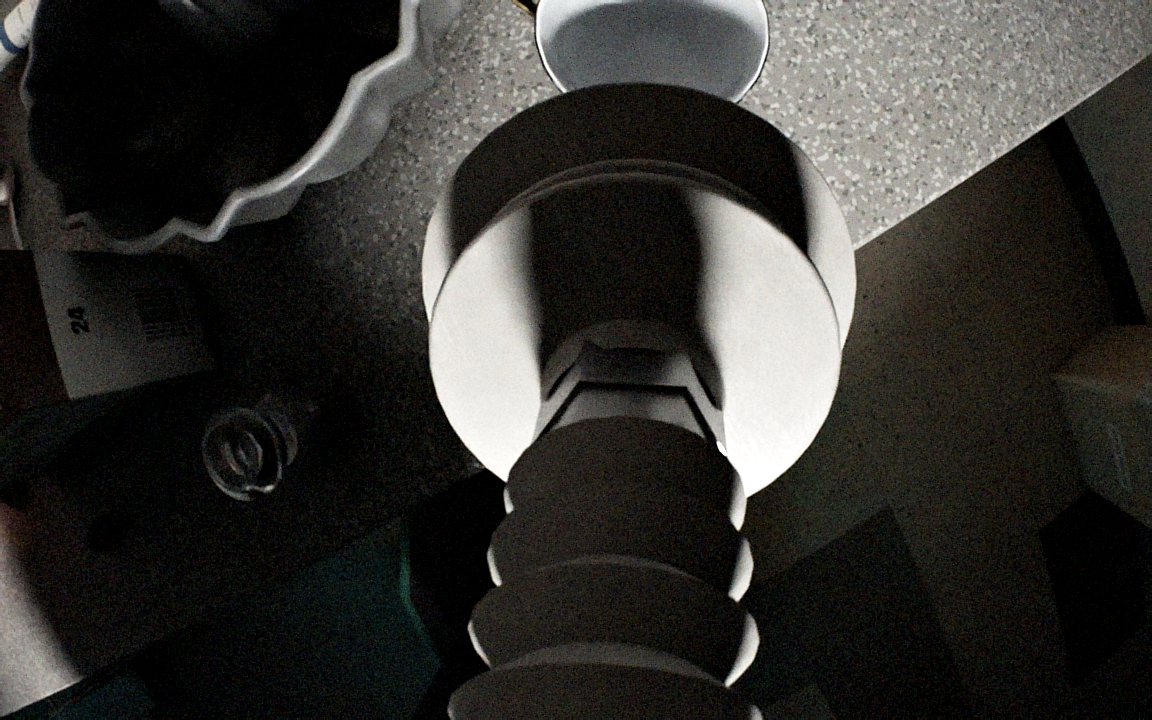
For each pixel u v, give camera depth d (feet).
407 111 0.992
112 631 1.158
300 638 4.385
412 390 1.028
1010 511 3.842
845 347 3.869
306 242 1.025
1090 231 3.587
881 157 0.934
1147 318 3.284
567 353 0.166
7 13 1.064
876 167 0.936
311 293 1.031
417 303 1.016
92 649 1.177
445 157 0.993
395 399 1.032
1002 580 3.883
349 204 1.013
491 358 0.179
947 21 0.898
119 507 1.115
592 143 0.186
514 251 0.164
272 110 0.972
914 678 4.000
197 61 0.995
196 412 1.072
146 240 0.719
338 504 1.058
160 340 0.915
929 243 3.762
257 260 1.035
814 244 0.196
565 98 0.186
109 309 0.807
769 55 0.936
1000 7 0.882
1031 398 3.768
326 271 1.025
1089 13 0.855
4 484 0.919
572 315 0.166
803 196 0.190
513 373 0.178
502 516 3.285
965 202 3.713
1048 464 3.787
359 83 0.674
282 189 0.706
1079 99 0.881
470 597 3.321
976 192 3.698
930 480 3.882
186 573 1.109
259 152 1.002
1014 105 0.899
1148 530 3.719
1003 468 3.825
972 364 3.796
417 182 1.000
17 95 1.072
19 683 1.261
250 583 1.093
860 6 0.913
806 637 4.041
